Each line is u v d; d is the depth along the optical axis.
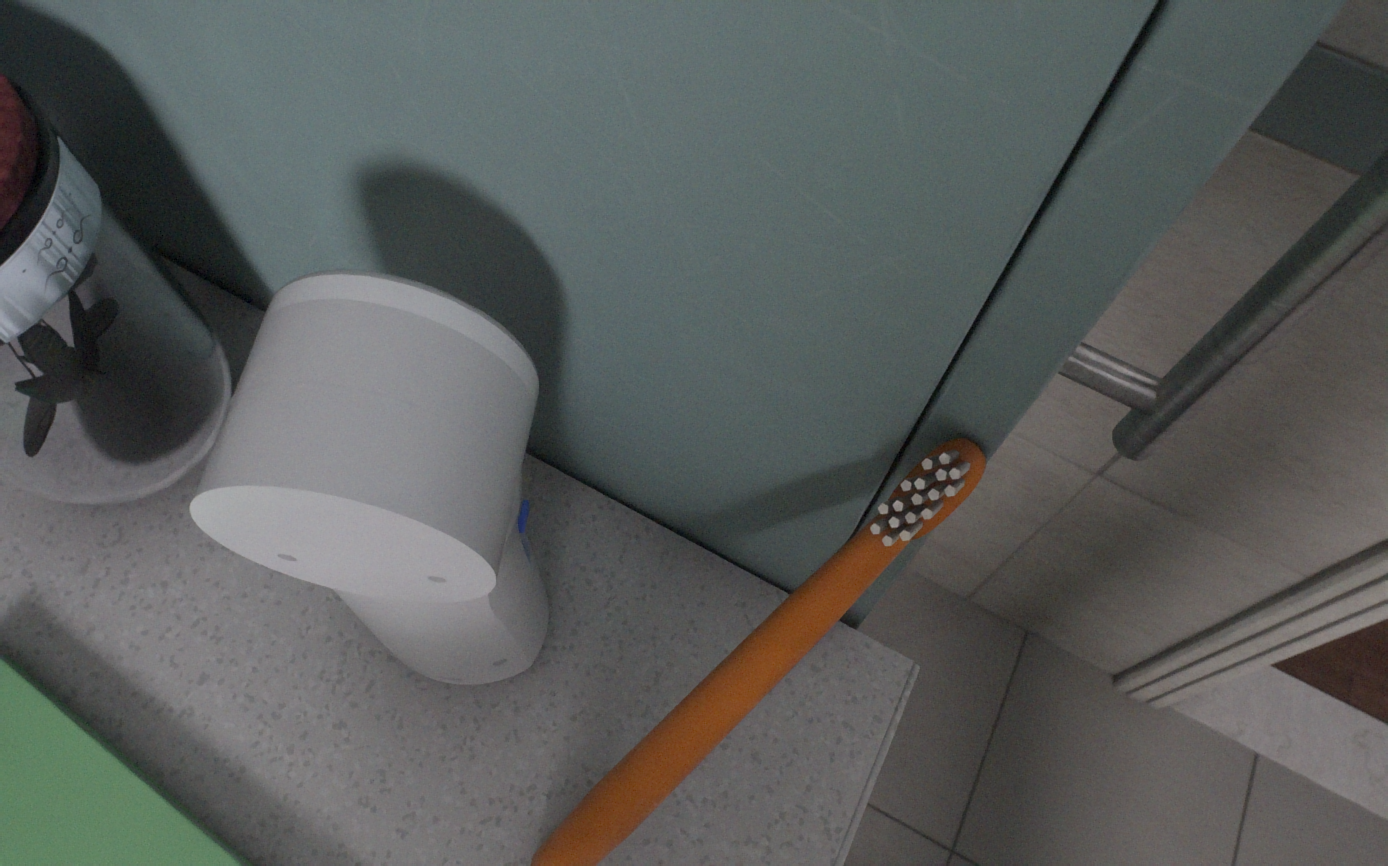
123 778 0.273
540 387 0.291
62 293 0.232
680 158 0.175
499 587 0.236
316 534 0.184
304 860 0.276
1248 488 0.831
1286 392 0.724
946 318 0.174
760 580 0.325
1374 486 0.757
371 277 0.184
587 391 0.277
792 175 0.164
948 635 1.260
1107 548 1.016
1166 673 1.140
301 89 0.220
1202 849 1.163
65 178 0.229
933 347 0.183
